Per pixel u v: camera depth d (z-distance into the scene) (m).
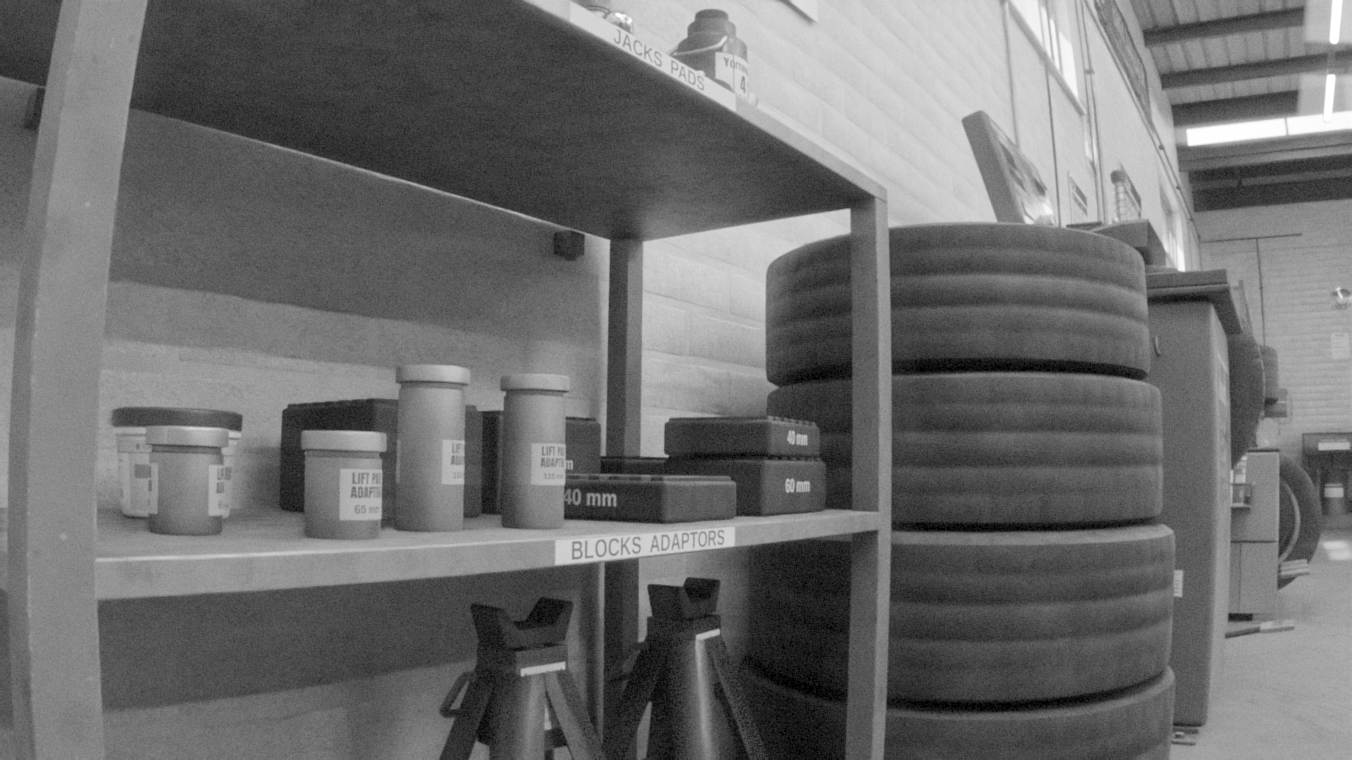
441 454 0.641
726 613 1.567
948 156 2.568
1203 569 1.583
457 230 1.119
